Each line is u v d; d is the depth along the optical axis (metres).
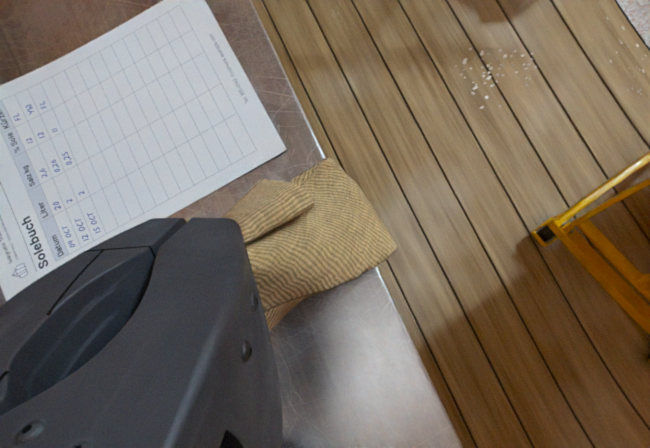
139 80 0.304
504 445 1.043
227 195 0.282
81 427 0.083
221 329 0.100
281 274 0.194
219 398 0.098
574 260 1.095
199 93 0.296
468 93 1.204
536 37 1.207
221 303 0.106
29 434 0.083
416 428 0.244
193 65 0.300
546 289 1.092
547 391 1.051
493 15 1.234
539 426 1.041
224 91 0.293
